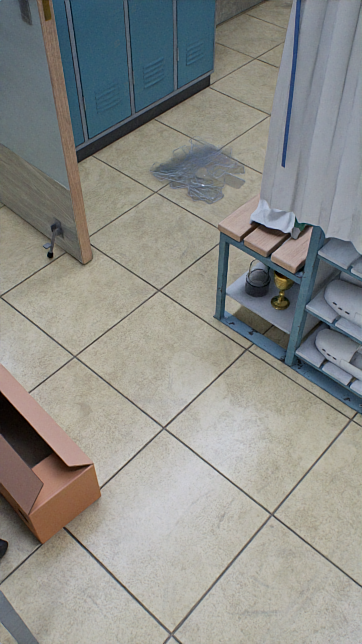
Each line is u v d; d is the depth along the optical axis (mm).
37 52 1777
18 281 2333
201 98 3192
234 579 1620
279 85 1368
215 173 2773
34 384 2025
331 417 1941
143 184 2722
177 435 1900
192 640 1525
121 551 1668
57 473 1605
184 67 3007
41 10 1656
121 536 1695
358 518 1727
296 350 1989
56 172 2113
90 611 1569
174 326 2186
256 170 2788
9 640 1525
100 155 2865
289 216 1825
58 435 1641
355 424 1924
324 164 1422
